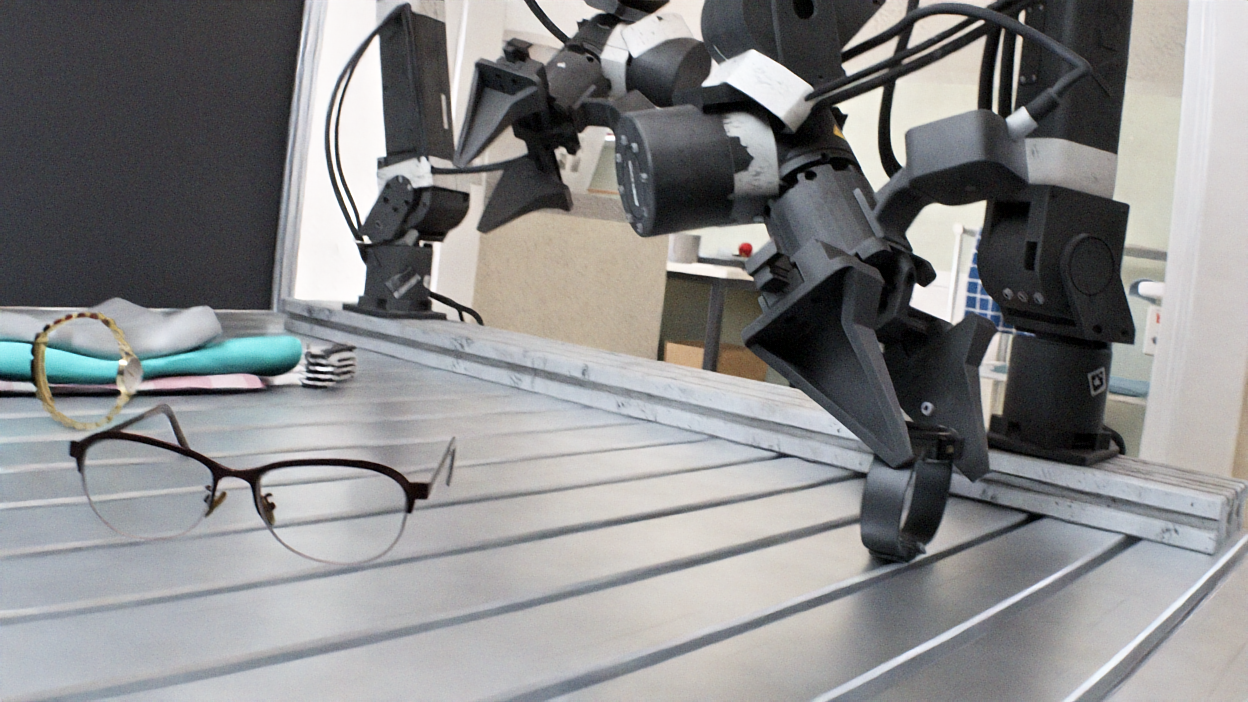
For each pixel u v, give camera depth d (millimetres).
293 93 1204
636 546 459
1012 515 593
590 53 887
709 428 743
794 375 477
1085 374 605
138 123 1069
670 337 4863
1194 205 891
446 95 1007
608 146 5068
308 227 1643
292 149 1203
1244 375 832
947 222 4050
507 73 814
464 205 1014
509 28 5204
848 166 538
